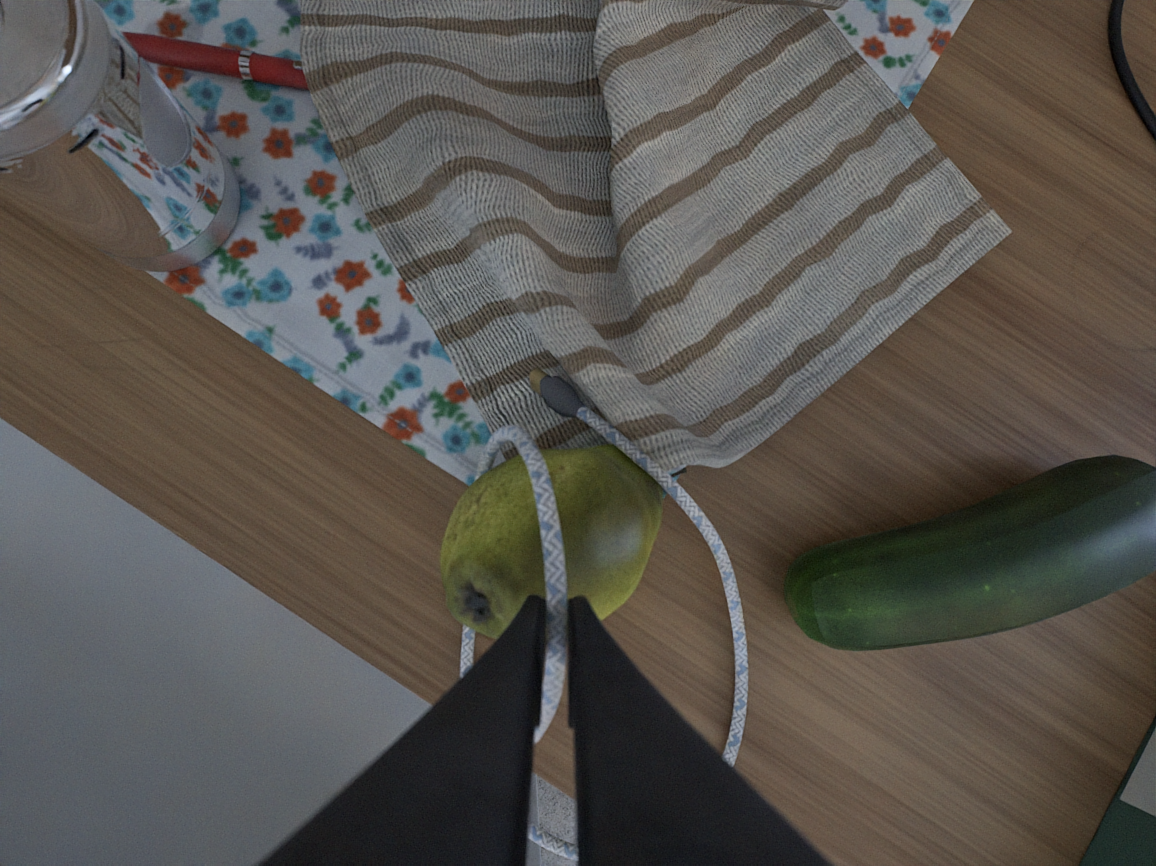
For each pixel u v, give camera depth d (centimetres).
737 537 24.7
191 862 40.2
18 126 15.6
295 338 24.4
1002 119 27.8
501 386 24.3
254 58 24.5
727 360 24.9
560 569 14.1
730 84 26.4
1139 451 26.2
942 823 23.9
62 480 50.9
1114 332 26.8
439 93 23.5
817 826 23.6
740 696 23.4
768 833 7.1
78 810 40.4
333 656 51.3
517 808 7.8
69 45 15.6
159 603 51.3
